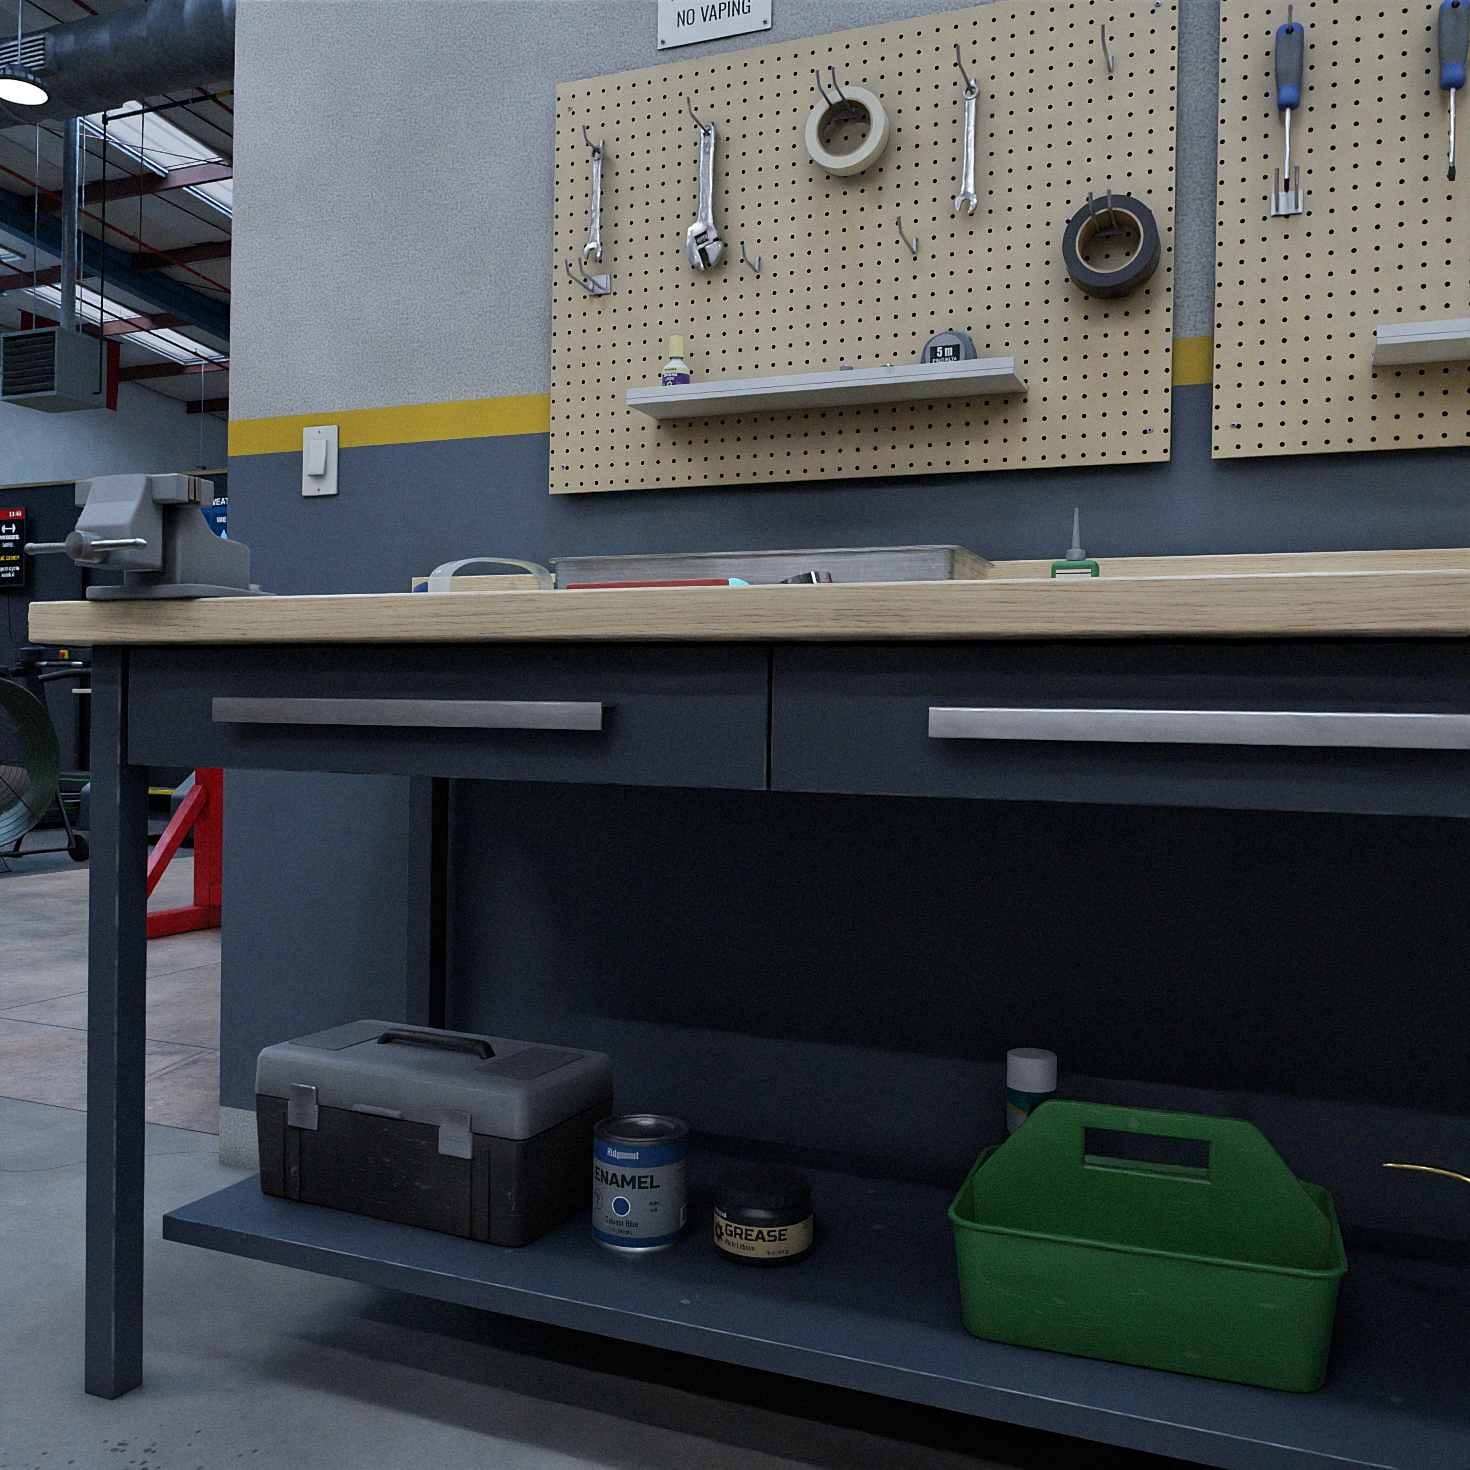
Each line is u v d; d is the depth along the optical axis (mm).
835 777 1182
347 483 2202
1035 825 1777
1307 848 1650
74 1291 1790
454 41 2120
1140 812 1726
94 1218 1516
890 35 1824
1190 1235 1323
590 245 1976
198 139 13473
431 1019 2060
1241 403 1655
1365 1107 1627
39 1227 2008
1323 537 1642
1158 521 1716
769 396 1806
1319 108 1619
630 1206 1483
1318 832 1646
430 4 2137
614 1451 1426
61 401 12296
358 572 2194
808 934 1899
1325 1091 1644
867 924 1866
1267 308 1643
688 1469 1394
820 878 1892
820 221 1863
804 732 1193
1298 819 1654
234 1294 1792
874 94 1833
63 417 20132
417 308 2148
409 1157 1543
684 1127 1542
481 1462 1399
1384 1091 1618
